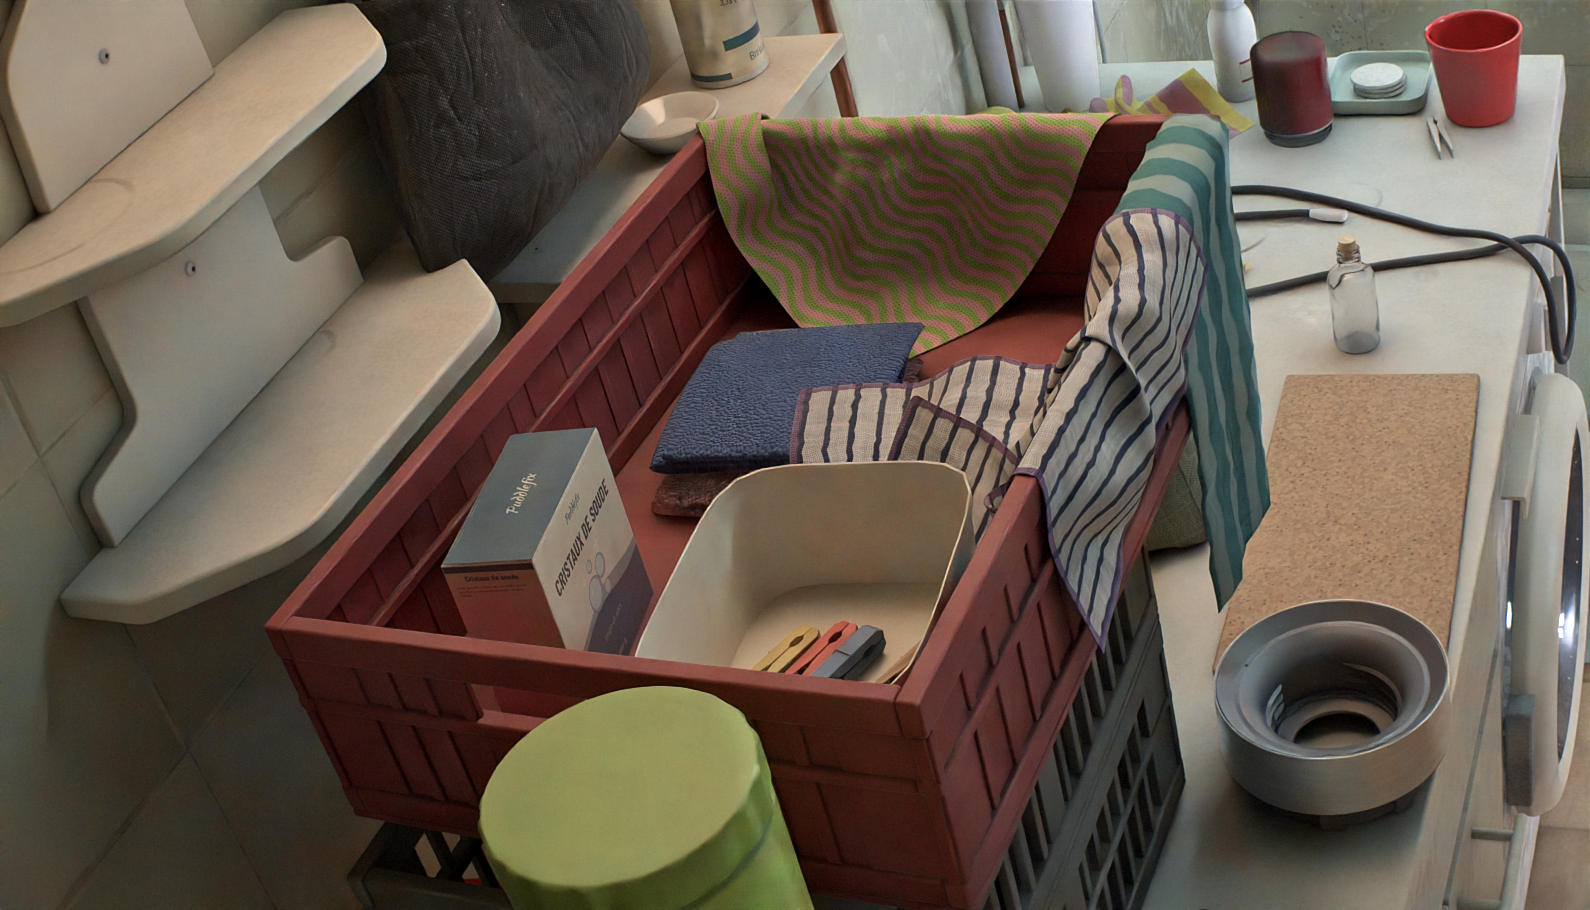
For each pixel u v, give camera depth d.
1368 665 1.314
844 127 1.273
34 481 1.015
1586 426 2.084
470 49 1.210
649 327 1.267
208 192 0.969
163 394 1.085
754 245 1.319
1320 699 1.338
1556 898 2.242
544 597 0.999
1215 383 1.168
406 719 0.970
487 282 1.272
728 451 1.159
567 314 1.180
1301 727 1.328
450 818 1.006
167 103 1.077
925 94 2.058
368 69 1.072
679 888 0.693
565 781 0.737
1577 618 2.175
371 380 1.138
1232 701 1.293
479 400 1.108
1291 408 1.631
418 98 1.196
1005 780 0.923
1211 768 1.339
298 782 1.215
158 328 1.080
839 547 1.085
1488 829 1.575
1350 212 1.875
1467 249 1.762
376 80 1.190
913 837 0.874
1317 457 1.570
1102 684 1.182
